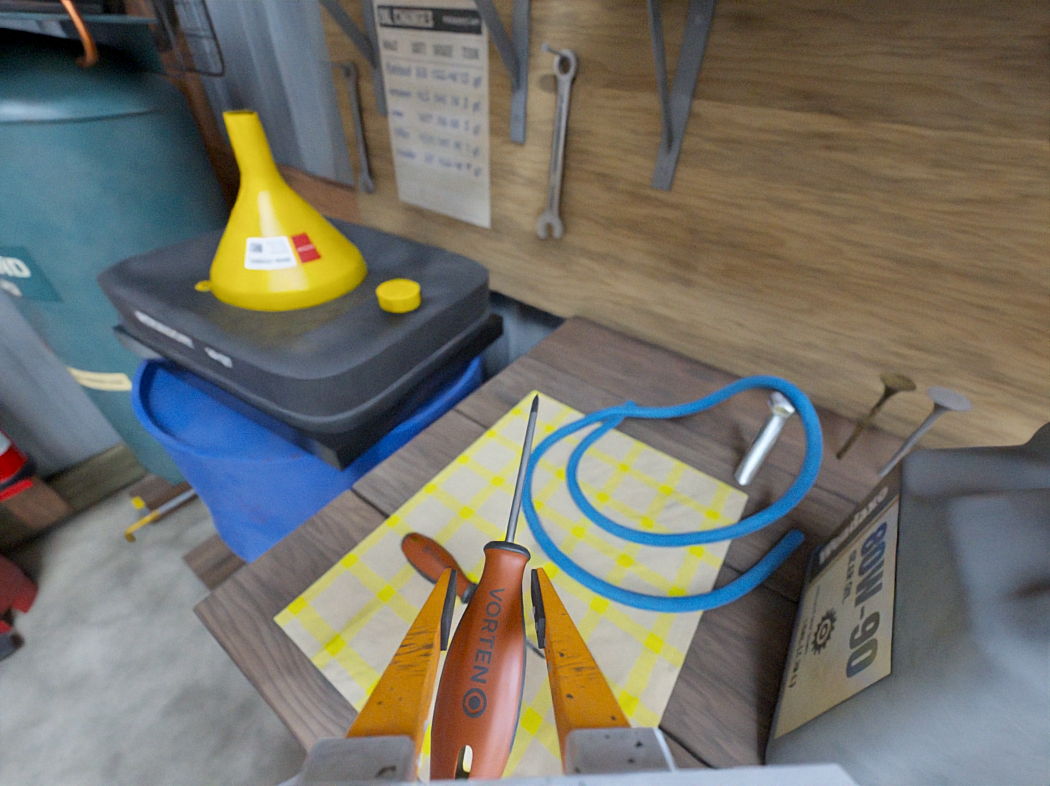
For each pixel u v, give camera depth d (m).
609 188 0.568
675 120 0.482
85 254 0.730
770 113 0.435
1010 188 0.368
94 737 0.935
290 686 0.295
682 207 0.528
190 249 0.625
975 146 0.367
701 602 0.340
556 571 0.365
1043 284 0.385
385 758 0.080
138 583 1.186
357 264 0.589
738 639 0.331
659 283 0.595
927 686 0.169
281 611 0.332
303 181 0.985
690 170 0.502
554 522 0.401
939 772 0.178
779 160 0.450
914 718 0.176
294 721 0.281
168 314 0.474
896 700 0.183
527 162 0.618
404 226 0.839
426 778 0.262
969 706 0.156
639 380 0.572
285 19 0.819
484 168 0.665
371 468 0.530
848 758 0.210
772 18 0.399
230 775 0.899
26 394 1.157
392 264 0.632
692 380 0.577
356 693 0.293
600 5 0.472
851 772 0.212
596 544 0.386
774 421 0.389
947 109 0.366
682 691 0.304
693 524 0.406
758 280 0.520
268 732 0.955
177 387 0.583
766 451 0.413
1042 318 0.396
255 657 0.307
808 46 0.395
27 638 1.072
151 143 0.731
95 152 0.676
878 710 0.191
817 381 0.539
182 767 0.905
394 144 0.746
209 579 1.156
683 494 0.432
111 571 1.208
